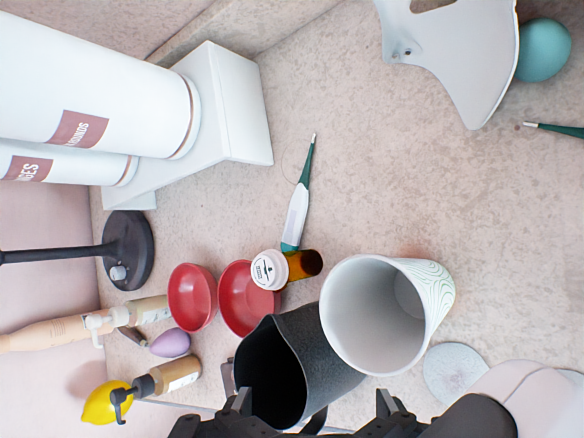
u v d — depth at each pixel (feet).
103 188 1.719
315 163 1.327
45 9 1.149
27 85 0.890
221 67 1.306
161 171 1.446
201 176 1.700
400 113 1.139
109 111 1.052
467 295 1.031
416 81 1.108
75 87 0.969
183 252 1.785
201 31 1.280
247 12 1.224
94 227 2.315
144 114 1.131
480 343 1.013
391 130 1.156
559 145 0.903
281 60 1.413
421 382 1.110
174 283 1.695
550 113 0.913
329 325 0.891
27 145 1.217
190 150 1.338
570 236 0.892
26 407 1.915
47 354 2.030
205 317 1.646
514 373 0.230
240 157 1.294
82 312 2.207
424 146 1.096
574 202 0.887
